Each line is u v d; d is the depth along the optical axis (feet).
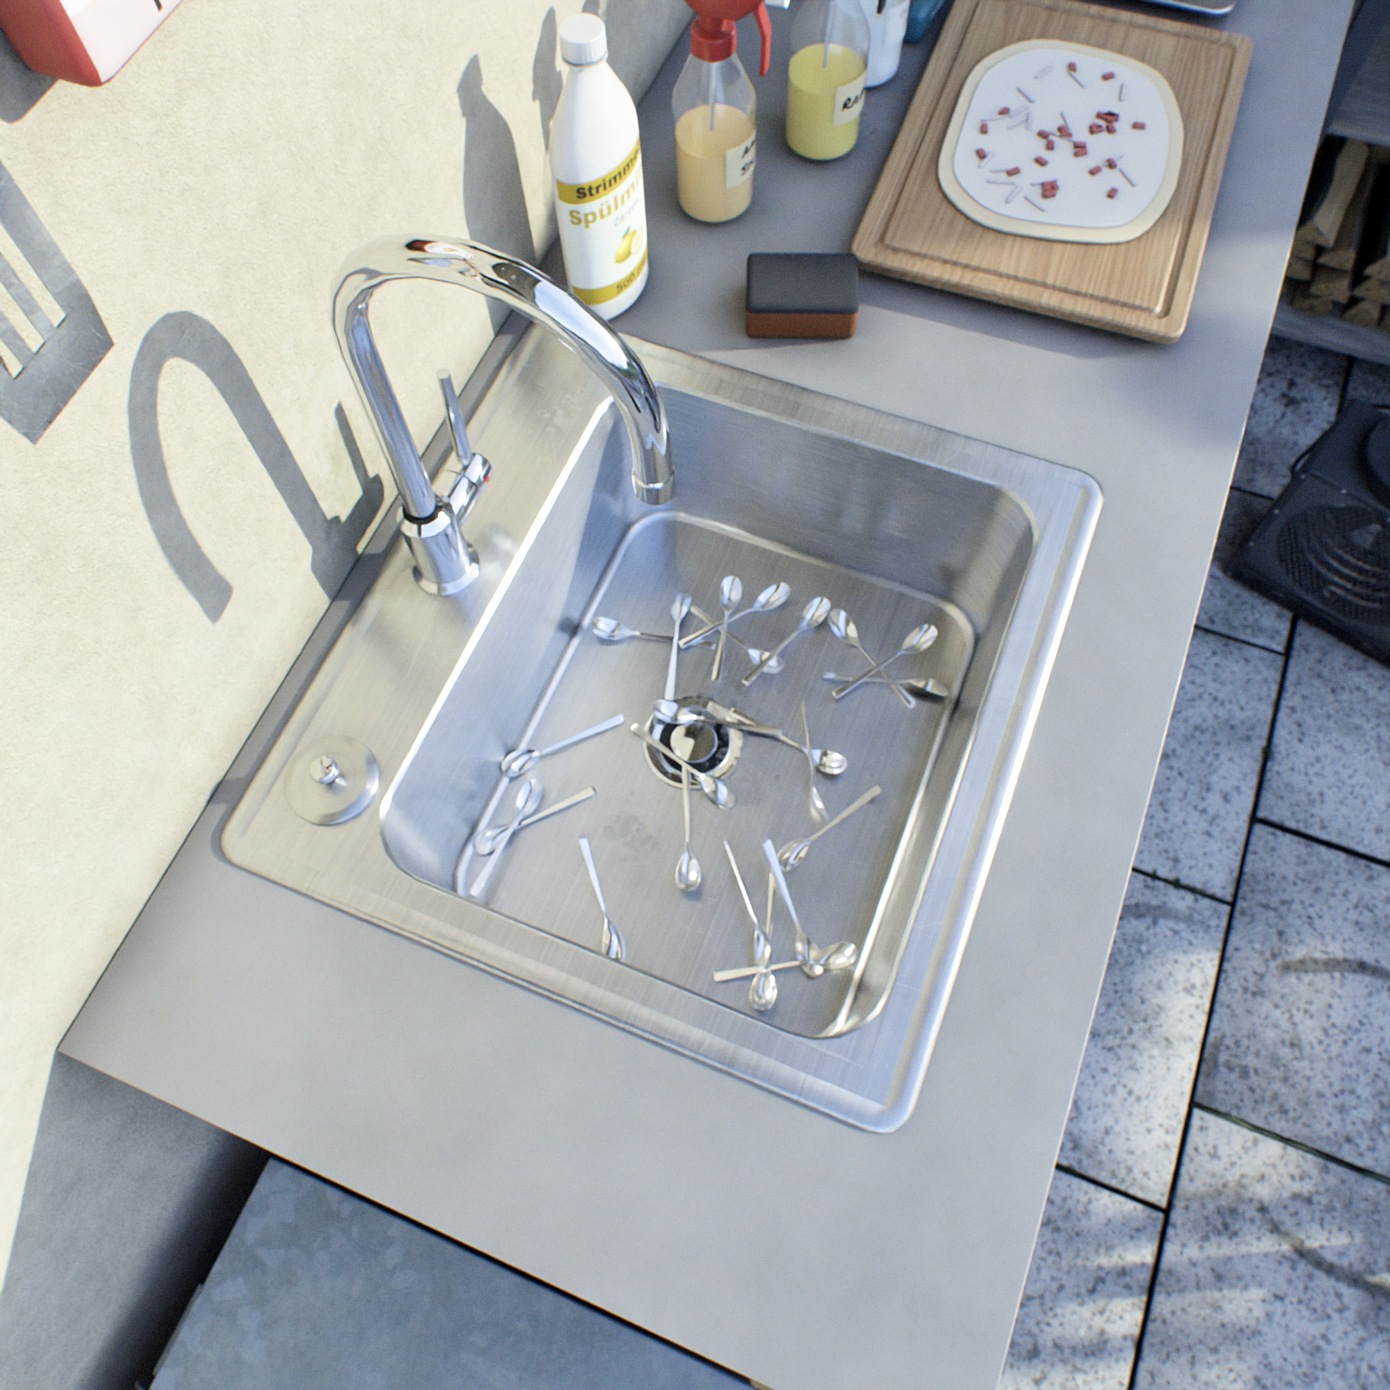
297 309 2.460
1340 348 6.495
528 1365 3.062
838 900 3.188
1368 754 5.903
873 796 3.305
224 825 2.741
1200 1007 5.388
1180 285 3.282
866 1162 2.383
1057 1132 2.397
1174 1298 4.881
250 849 2.701
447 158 2.813
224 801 2.767
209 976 2.588
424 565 2.891
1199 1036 5.333
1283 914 5.568
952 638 3.527
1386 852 5.680
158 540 2.291
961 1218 2.333
